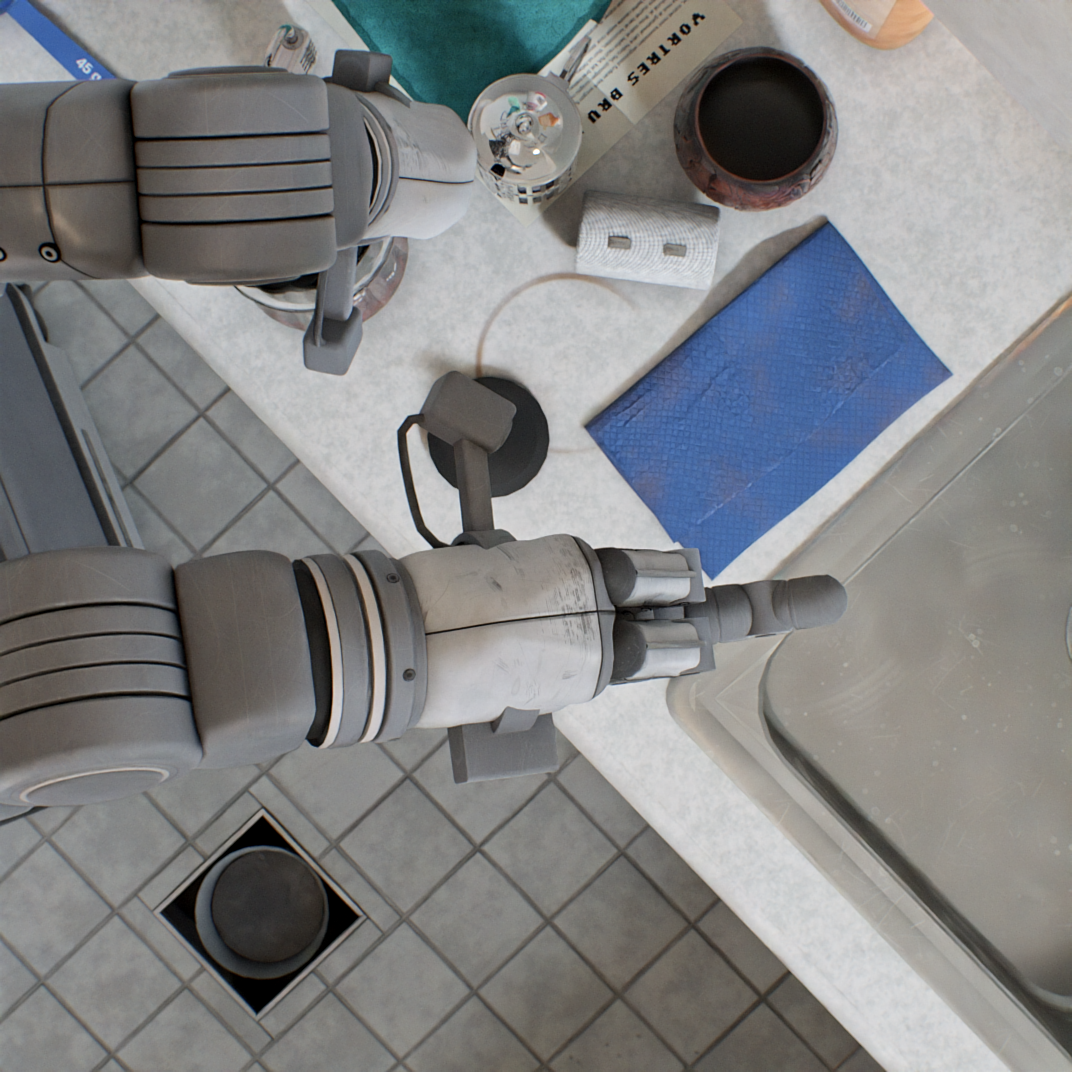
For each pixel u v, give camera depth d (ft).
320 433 3.809
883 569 4.591
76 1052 6.727
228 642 1.992
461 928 6.734
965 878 4.578
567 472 3.808
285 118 2.164
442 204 2.612
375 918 6.735
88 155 2.204
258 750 2.037
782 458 3.791
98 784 1.941
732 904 3.814
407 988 6.731
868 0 3.570
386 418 3.810
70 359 6.771
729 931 6.733
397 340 3.812
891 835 4.579
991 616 4.589
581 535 3.805
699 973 6.731
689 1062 6.725
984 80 3.821
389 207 2.538
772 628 2.359
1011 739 4.583
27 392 6.068
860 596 4.590
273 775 6.745
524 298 3.814
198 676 1.990
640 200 3.698
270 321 3.813
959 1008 3.776
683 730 3.797
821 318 3.796
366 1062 6.726
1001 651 4.587
